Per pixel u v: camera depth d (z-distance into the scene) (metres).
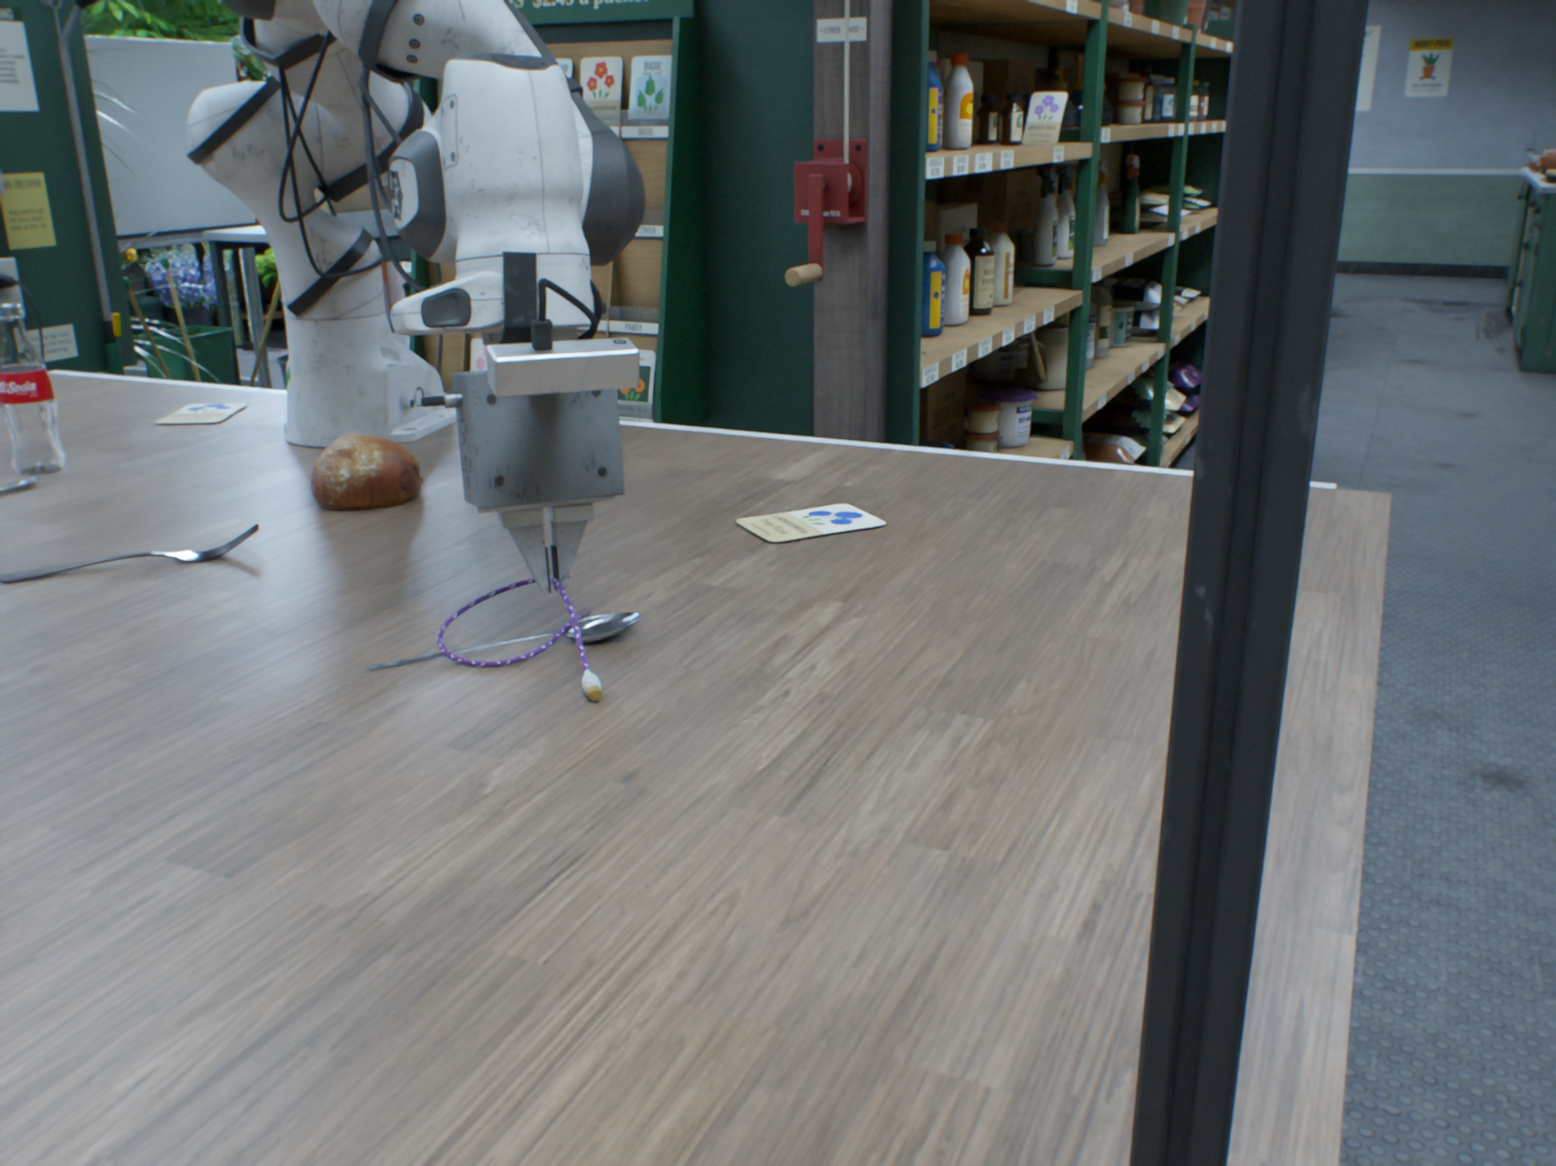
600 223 0.982
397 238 5.354
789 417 2.288
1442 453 5.260
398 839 0.698
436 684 0.890
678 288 2.199
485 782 0.757
